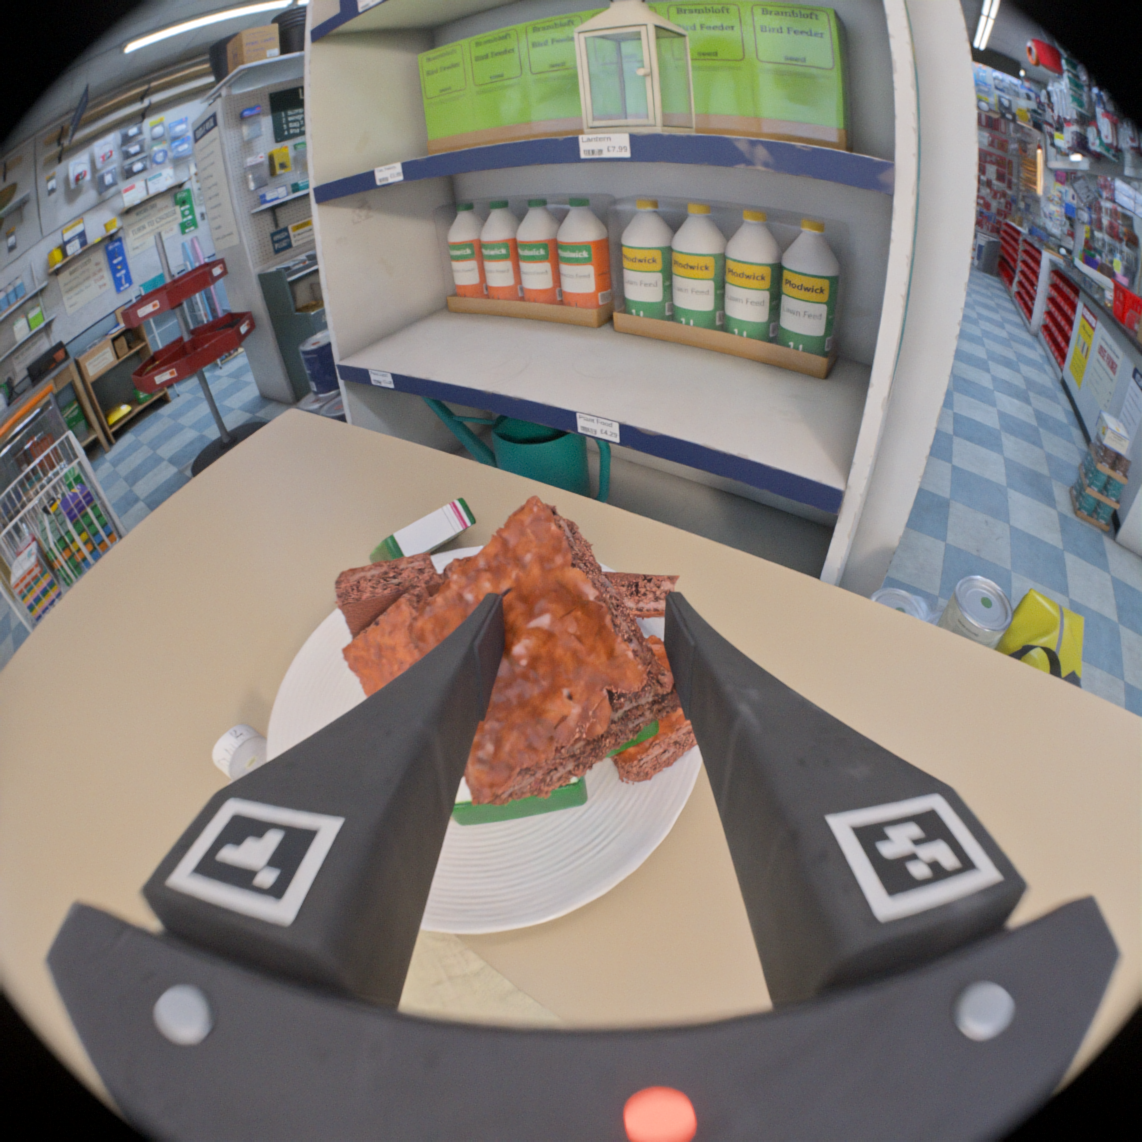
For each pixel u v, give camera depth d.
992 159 4.452
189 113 2.517
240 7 1.514
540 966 0.270
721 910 0.286
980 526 1.770
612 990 0.256
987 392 2.580
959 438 2.213
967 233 0.530
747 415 0.667
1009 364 2.928
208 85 2.405
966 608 0.660
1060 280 2.686
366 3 0.427
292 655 0.456
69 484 1.331
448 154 0.563
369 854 0.055
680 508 1.093
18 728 0.383
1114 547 1.601
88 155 1.847
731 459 0.612
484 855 0.293
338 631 0.416
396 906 0.059
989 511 1.827
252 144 1.905
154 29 1.066
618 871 0.272
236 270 2.419
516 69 0.630
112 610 0.519
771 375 0.747
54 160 1.579
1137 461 1.446
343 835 0.055
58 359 2.456
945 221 0.541
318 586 0.517
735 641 0.433
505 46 0.600
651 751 0.298
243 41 1.252
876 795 0.059
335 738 0.076
